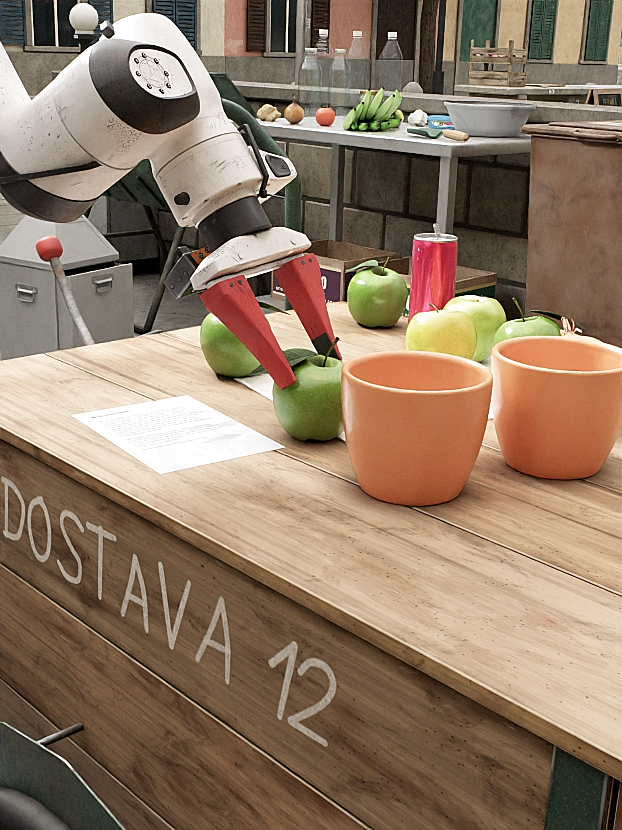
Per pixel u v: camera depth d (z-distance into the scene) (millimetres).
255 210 980
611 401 898
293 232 1022
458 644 668
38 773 944
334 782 762
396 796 715
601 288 2990
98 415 1055
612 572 767
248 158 979
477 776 656
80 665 1014
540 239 3107
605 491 910
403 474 848
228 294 938
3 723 979
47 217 959
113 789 1014
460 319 1143
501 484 918
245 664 814
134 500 870
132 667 942
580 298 3050
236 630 814
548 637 679
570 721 594
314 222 4702
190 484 898
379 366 921
